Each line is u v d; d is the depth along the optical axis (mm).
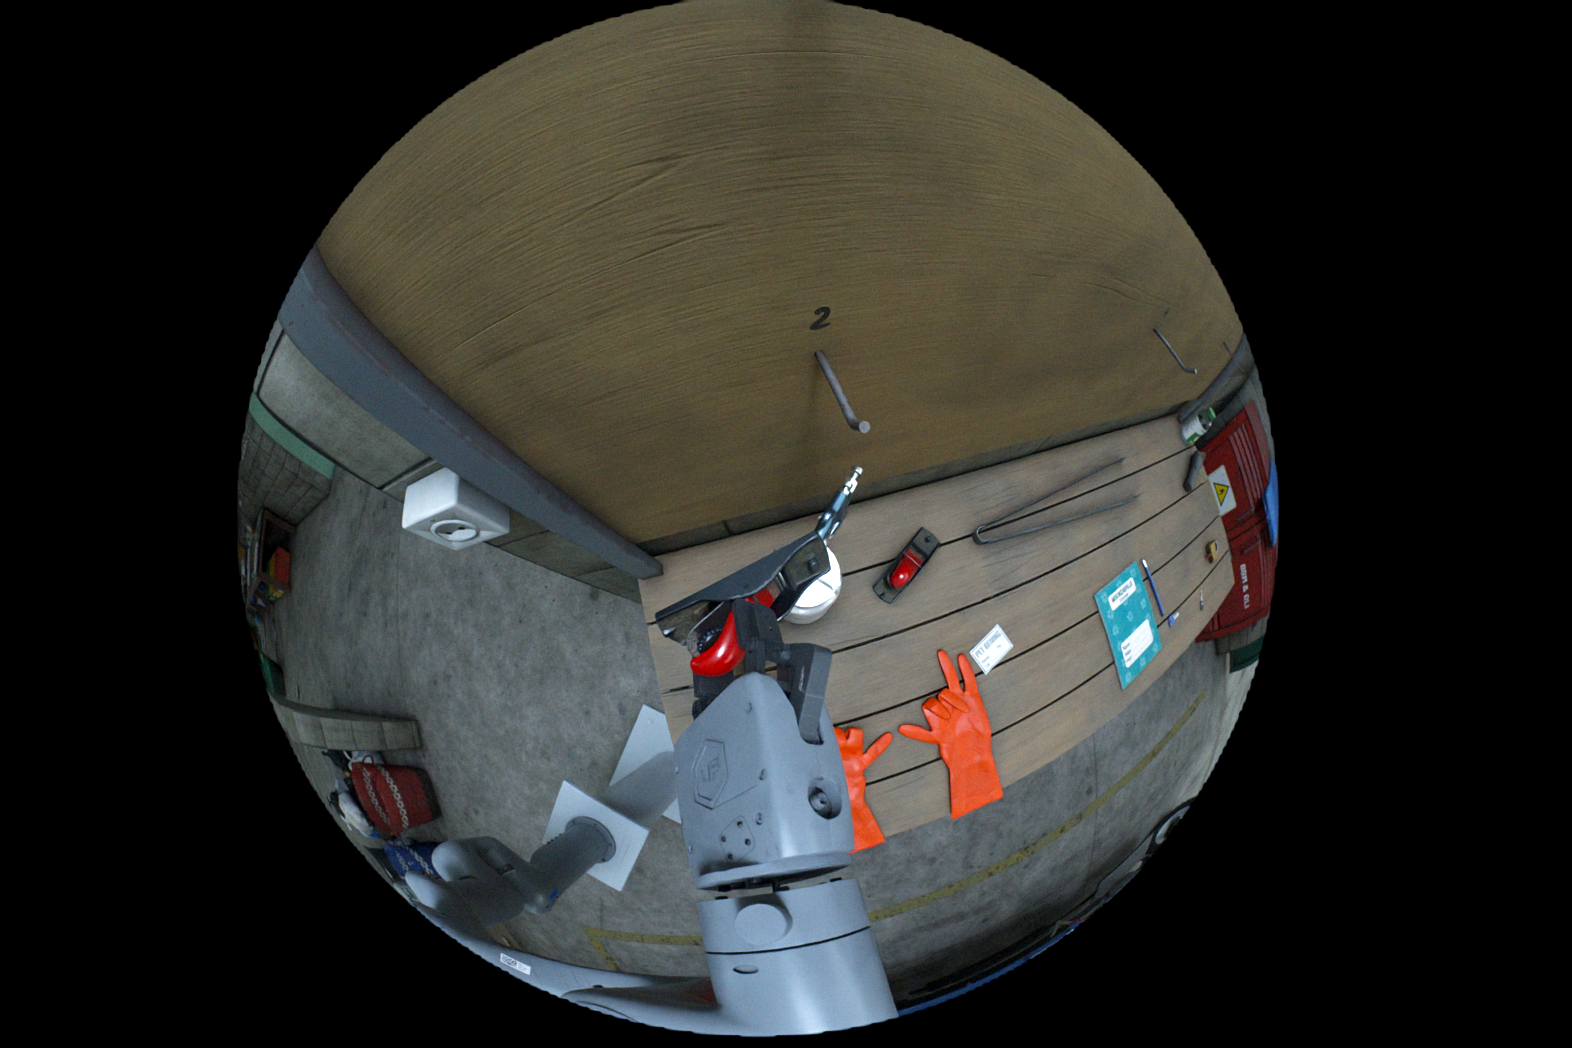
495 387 204
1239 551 679
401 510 1713
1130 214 122
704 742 187
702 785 170
